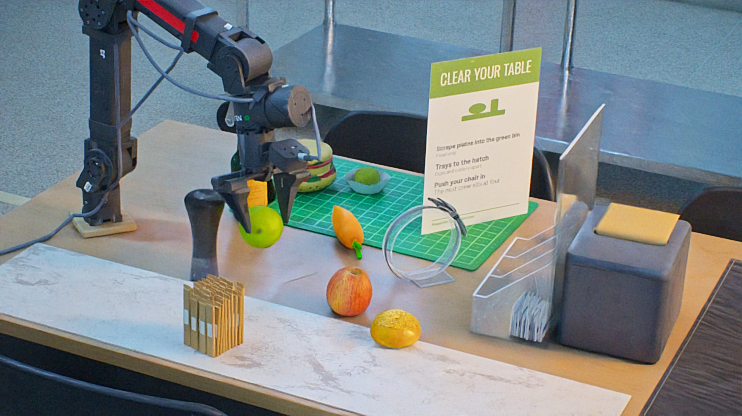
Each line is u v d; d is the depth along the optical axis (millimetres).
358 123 2893
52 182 4481
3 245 2435
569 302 2174
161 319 2231
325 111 5100
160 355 2136
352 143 2904
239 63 2221
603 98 4679
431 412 2029
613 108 4602
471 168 2525
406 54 4986
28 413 2018
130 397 1928
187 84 5285
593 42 5893
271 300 2302
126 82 2405
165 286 2326
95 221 2485
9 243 2443
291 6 6164
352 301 2236
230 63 2225
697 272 2446
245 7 4644
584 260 2142
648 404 2071
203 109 5072
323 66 4845
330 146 2908
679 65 5682
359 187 2658
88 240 2464
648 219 2260
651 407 2064
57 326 2200
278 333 2207
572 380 2119
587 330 2181
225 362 2126
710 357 2195
